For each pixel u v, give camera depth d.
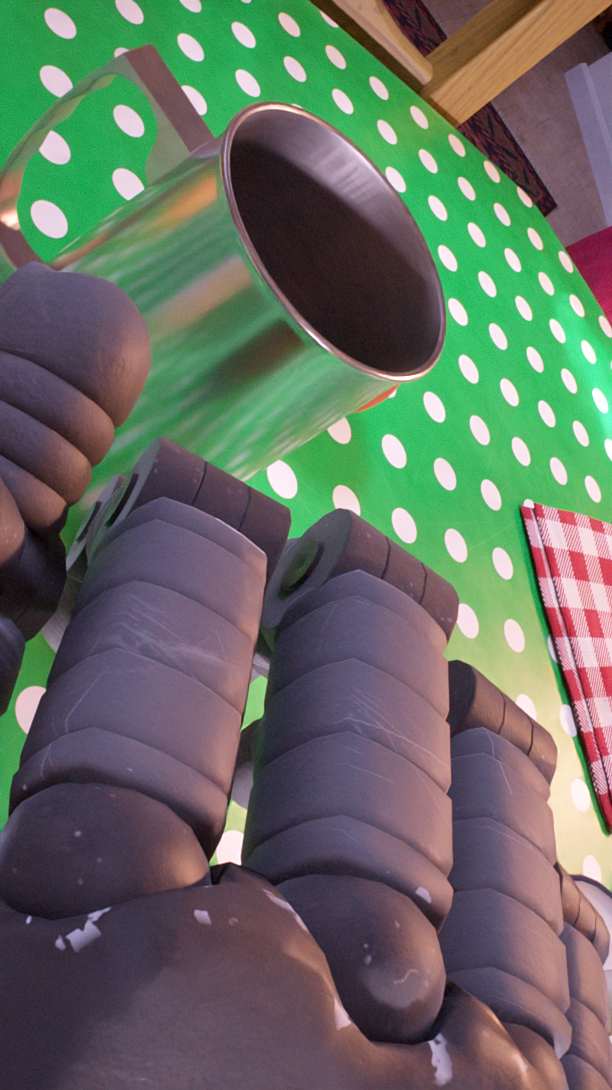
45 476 0.084
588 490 0.686
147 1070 0.058
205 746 0.075
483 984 0.080
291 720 0.087
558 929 0.091
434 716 0.091
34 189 0.431
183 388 0.300
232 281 0.278
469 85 0.748
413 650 0.095
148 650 0.078
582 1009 0.095
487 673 0.535
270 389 0.295
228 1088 0.060
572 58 3.660
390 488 0.531
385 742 0.084
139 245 0.296
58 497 0.086
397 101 0.697
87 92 0.308
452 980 0.081
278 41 0.616
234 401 0.300
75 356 0.084
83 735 0.070
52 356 0.084
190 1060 0.059
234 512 0.095
